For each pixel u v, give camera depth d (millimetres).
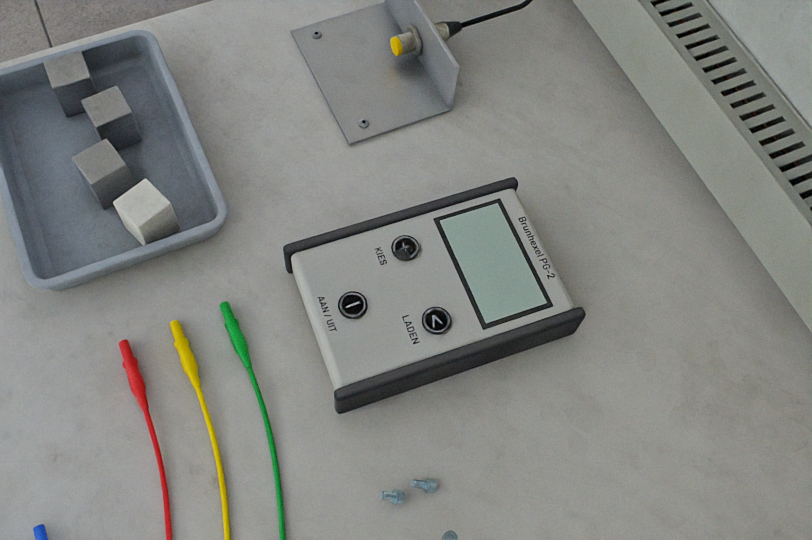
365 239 621
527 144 711
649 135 720
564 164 703
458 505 570
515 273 612
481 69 746
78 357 608
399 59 742
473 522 565
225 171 686
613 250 667
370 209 675
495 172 696
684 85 637
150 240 633
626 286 652
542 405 605
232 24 758
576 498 575
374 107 717
